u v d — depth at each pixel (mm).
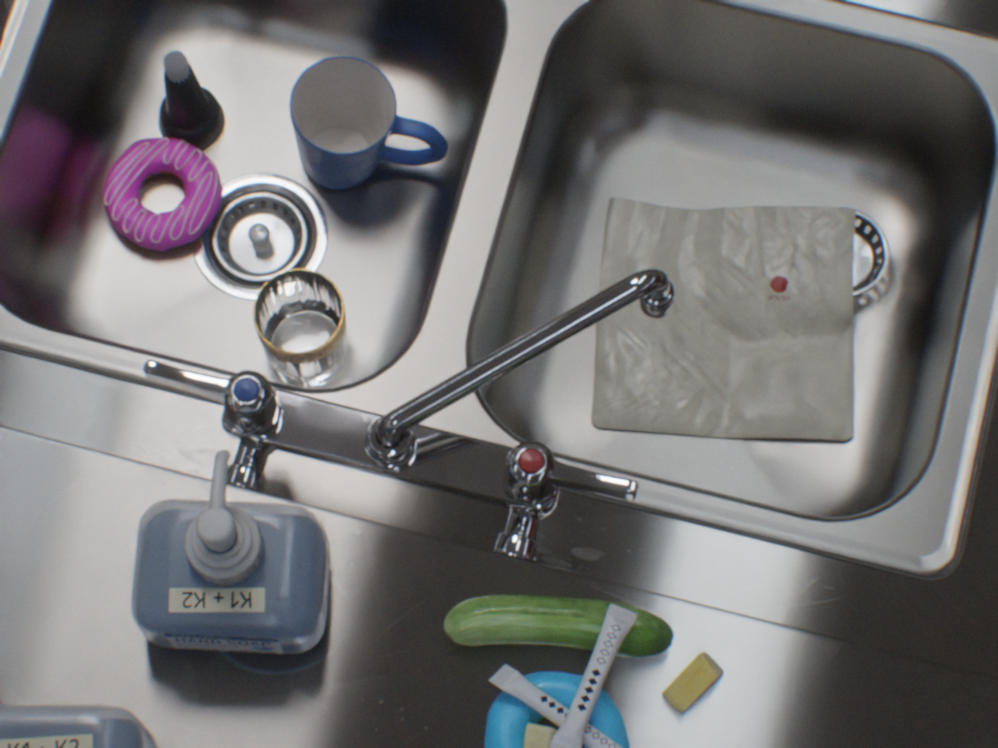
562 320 1570
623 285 1561
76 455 1619
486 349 1884
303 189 2044
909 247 2009
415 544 1595
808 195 2033
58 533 1601
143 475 1614
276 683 1566
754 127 2035
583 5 1885
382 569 1590
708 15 1905
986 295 1800
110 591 1588
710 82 2005
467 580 1587
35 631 1580
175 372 1618
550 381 1982
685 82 2017
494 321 1893
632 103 2040
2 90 1869
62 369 1795
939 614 1723
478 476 1635
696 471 1956
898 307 1991
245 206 2049
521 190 1876
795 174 2037
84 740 1451
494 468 1636
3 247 1900
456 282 1811
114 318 2007
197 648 1549
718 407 1972
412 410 1591
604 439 1966
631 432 1969
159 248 2008
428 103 2065
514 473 1591
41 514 1606
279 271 2021
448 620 1553
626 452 1962
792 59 1934
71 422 1781
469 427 1773
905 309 1986
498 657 1569
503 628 1546
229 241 2049
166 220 2001
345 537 1597
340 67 1971
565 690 1527
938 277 1961
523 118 1854
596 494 1754
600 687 1512
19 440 1623
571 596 1582
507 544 1655
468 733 1553
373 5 2036
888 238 2017
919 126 1964
